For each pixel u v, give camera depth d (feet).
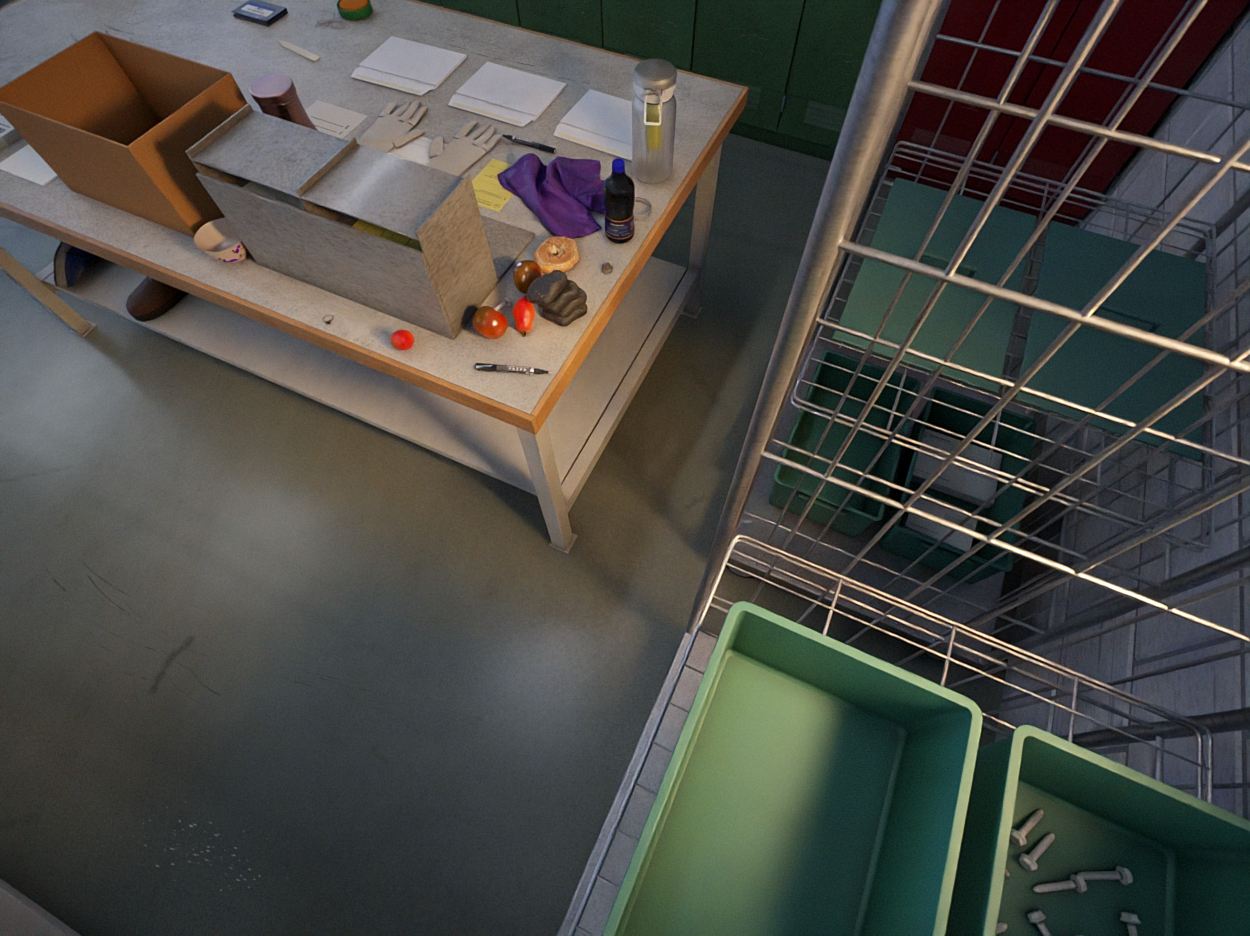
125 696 5.023
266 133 3.441
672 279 6.372
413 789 4.713
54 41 5.228
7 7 5.491
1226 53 5.700
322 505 5.862
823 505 4.814
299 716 4.958
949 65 6.836
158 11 5.475
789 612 5.394
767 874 2.180
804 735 2.400
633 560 5.616
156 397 6.451
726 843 2.225
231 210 3.547
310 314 3.773
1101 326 1.320
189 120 3.751
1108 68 6.277
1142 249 1.167
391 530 5.743
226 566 5.563
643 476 6.036
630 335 6.006
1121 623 2.209
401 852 4.515
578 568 5.576
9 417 6.319
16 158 4.460
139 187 3.833
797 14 7.060
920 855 1.944
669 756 4.340
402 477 6.013
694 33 7.748
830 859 2.203
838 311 7.092
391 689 5.063
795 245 7.612
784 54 7.460
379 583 5.496
